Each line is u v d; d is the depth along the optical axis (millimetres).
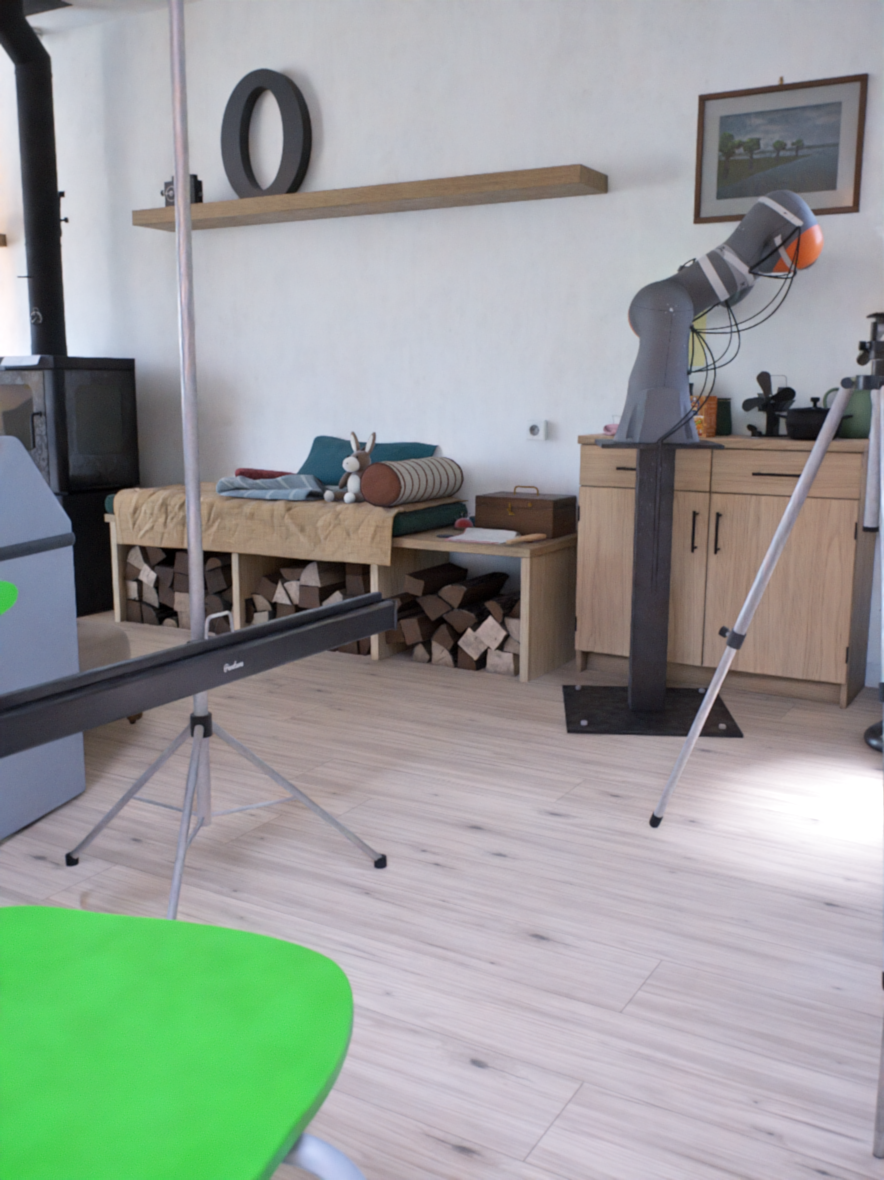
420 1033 1688
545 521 3838
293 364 4647
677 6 3652
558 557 3821
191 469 1944
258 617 4280
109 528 4859
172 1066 836
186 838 1898
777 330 3649
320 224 4475
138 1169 723
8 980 953
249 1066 832
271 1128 772
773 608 3444
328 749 3011
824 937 1987
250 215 4380
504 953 1928
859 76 3394
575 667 3904
